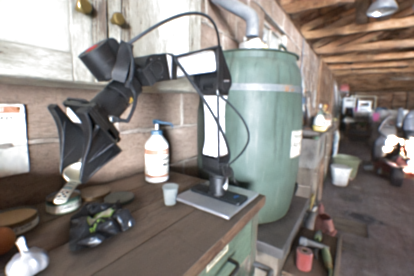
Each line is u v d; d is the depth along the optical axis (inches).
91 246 18.53
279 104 36.48
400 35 226.74
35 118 25.97
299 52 134.22
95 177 32.81
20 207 23.00
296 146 39.68
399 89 517.34
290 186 40.94
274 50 36.29
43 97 26.44
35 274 15.73
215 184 28.35
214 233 21.42
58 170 28.51
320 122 118.18
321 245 41.47
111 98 15.43
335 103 410.37
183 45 31.03
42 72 17.21
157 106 41.91
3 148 23.46
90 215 22.88
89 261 17.21
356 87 526.06
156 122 34.47
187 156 50.96
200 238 20.57
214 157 26.93
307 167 83.77
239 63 36.64
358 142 295.62
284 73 36.81
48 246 18.85
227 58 38.26
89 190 29.77
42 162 26.93
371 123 219.72
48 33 17.53
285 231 38.22
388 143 156.46
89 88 29.15
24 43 16.33
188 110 49.77
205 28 52.35
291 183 41.00
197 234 21.19
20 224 20.15
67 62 18.64
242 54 36.99
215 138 26.68
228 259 23.79
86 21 19.61
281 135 37.10
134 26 24.11
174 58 19.07
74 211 24.97
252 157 36.86
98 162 14.70
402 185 134.50
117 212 22.39
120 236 20.55
